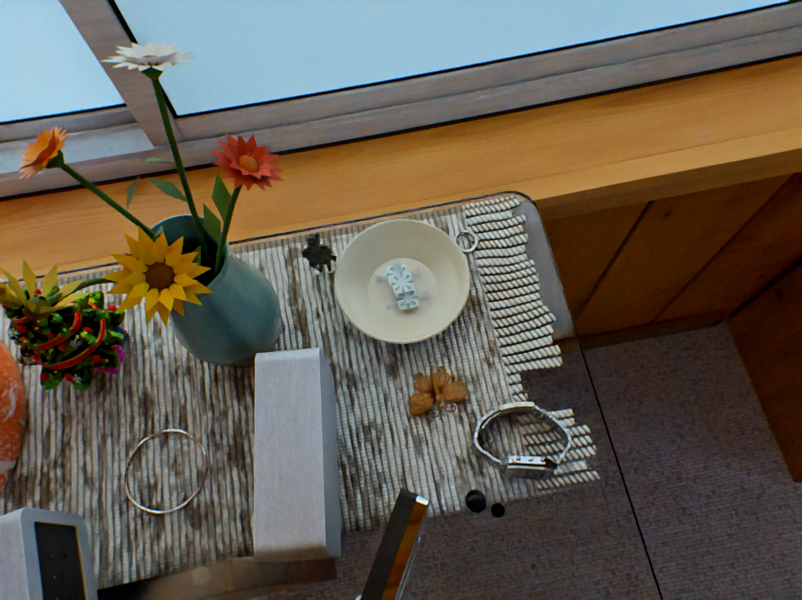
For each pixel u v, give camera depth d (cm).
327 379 56.4
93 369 59.8
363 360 62.3
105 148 73.7
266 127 73.5
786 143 74.6
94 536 57.6
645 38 72.4
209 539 57.1
